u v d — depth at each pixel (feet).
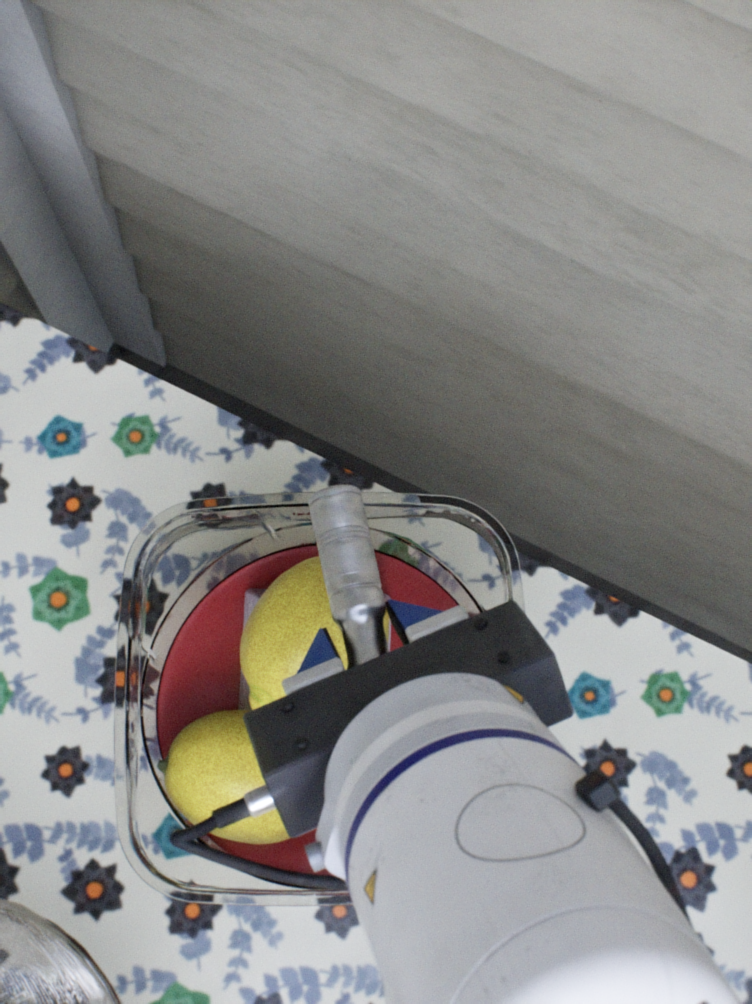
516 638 2.203
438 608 3.110
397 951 1.670
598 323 3.783
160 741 3.036
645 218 3.245
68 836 3.399
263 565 3.129
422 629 2.316
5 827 3.402
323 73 3.340
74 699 3.474
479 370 4.484
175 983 3.325
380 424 5.484
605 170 3.098
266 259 4.511
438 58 3.038
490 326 4.139
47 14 3.744
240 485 3.603
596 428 4.453
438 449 5.433
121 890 3.371
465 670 2.173
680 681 3.501
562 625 3.530
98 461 3.613
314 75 3.362
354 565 2.458
